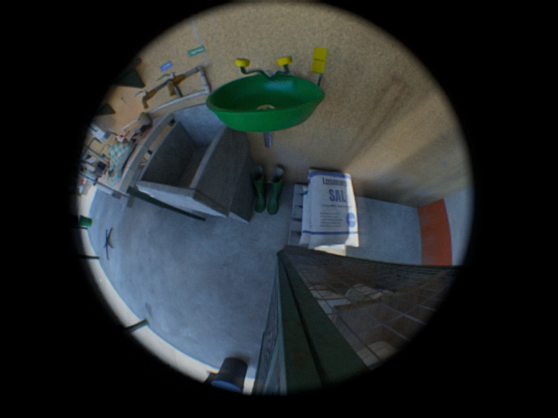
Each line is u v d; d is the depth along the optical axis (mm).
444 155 273
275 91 304
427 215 868
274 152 774
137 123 450
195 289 808
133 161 310
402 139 386
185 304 723
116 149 279
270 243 1009
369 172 743
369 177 800
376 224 1042
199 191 331
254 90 297
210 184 383
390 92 226
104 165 311
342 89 307
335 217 656
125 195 1086
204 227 1053
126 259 792
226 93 252
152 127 398
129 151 314
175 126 470
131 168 306
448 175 354
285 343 57
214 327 655
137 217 1055
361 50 143
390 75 169
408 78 134
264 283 873
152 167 394
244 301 800
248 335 647
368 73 207
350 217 651
